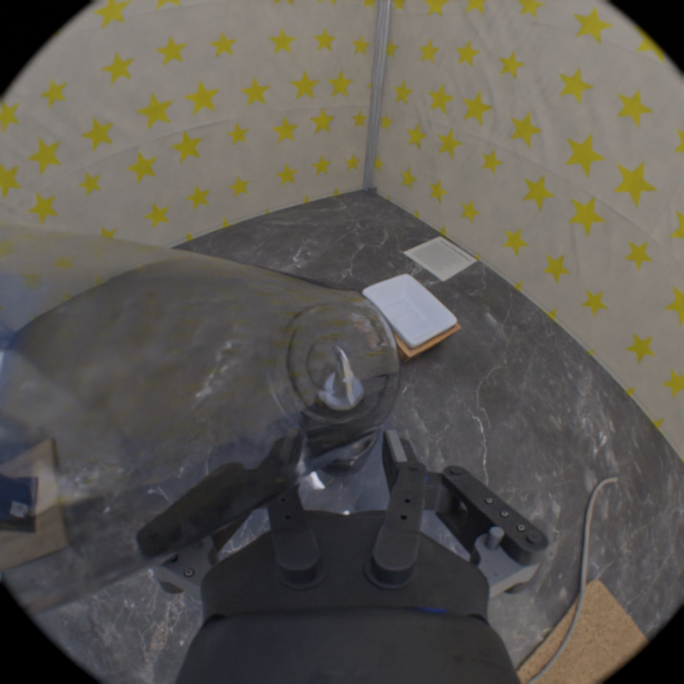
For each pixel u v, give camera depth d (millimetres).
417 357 394
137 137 343
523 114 329
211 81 349
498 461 304
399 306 419
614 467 288
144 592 181
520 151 371
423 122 493
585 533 233
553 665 135
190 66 307
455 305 465
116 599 166
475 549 78
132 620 156
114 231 428
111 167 347
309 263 510
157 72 282
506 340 424
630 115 197
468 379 375
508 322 450
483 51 306
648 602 151
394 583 60
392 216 645
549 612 183
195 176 466
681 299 243
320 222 607
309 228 588
